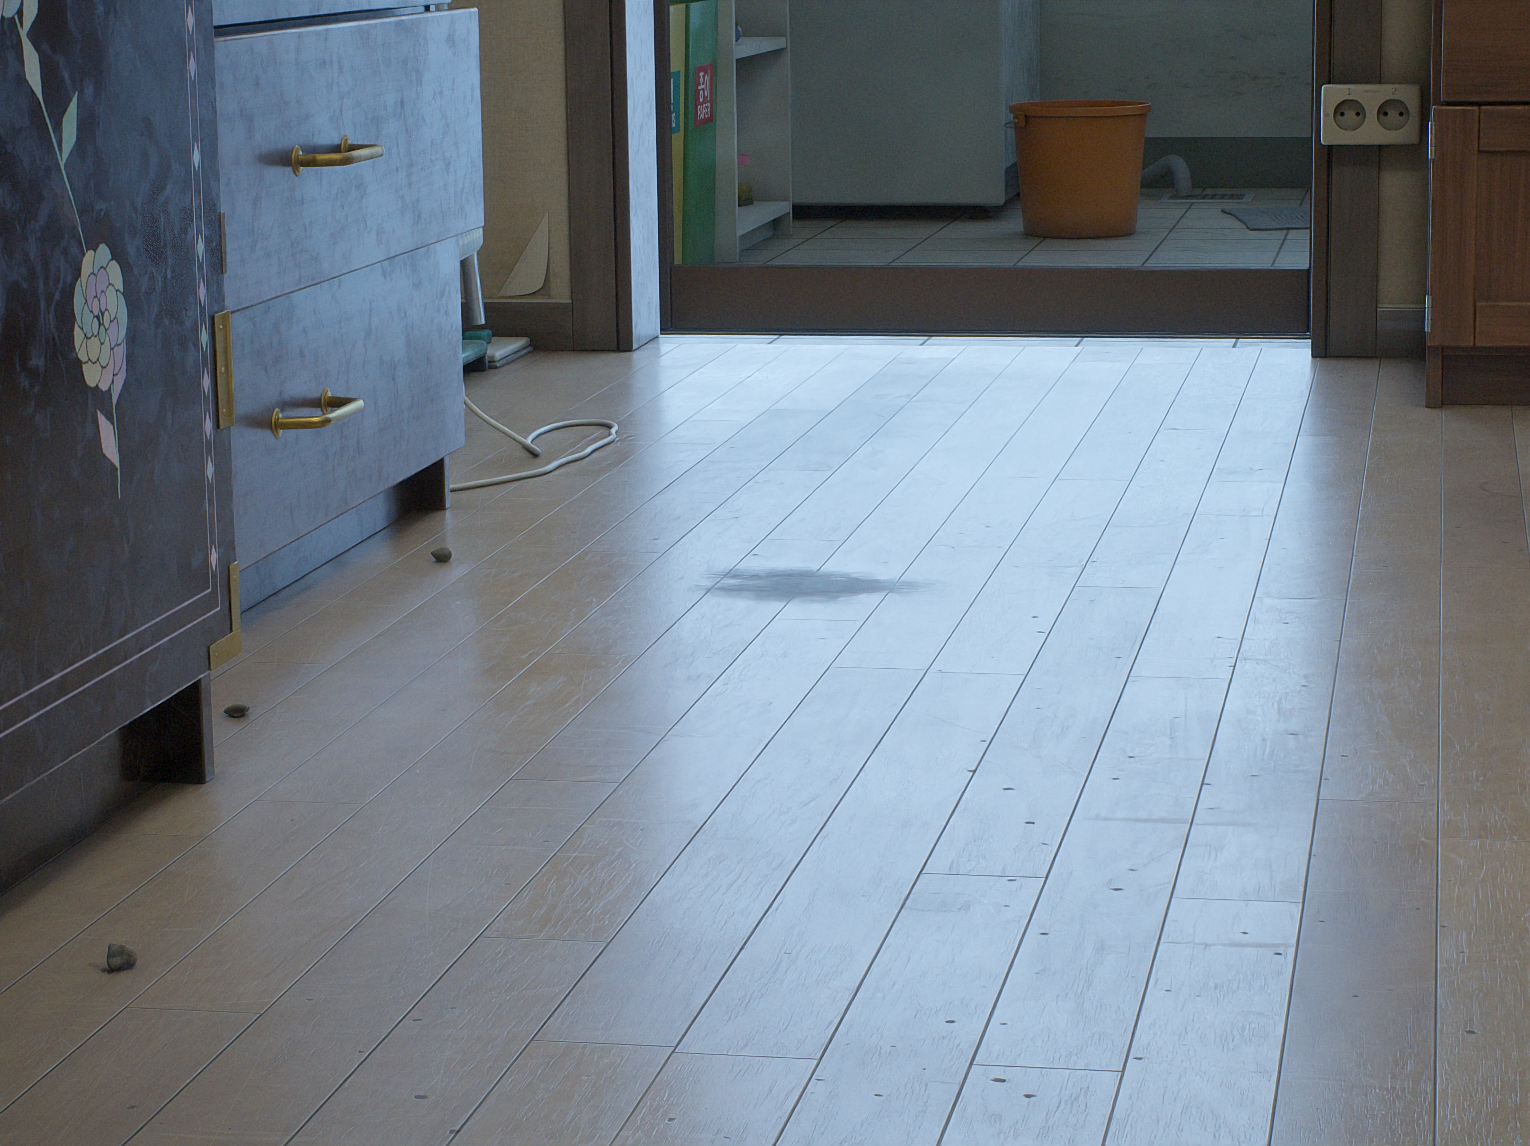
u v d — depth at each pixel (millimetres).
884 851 2152
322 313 2942
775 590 2973
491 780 2341
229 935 1996
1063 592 2945
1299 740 2417
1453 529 3208
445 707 2557
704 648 2746
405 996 1879
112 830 2229
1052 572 3033
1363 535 3185
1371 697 2543
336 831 2218
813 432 3854
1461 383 3983
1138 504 3366
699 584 3004
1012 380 4246
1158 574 3017
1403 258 4382
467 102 3274
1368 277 4387
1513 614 2827
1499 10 3854
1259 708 2514
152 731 2329
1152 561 3076
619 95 4516
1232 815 2223
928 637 2774
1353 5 4331
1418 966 1905
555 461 3640
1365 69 4342
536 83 4546
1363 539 3166
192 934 1999
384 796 2303
